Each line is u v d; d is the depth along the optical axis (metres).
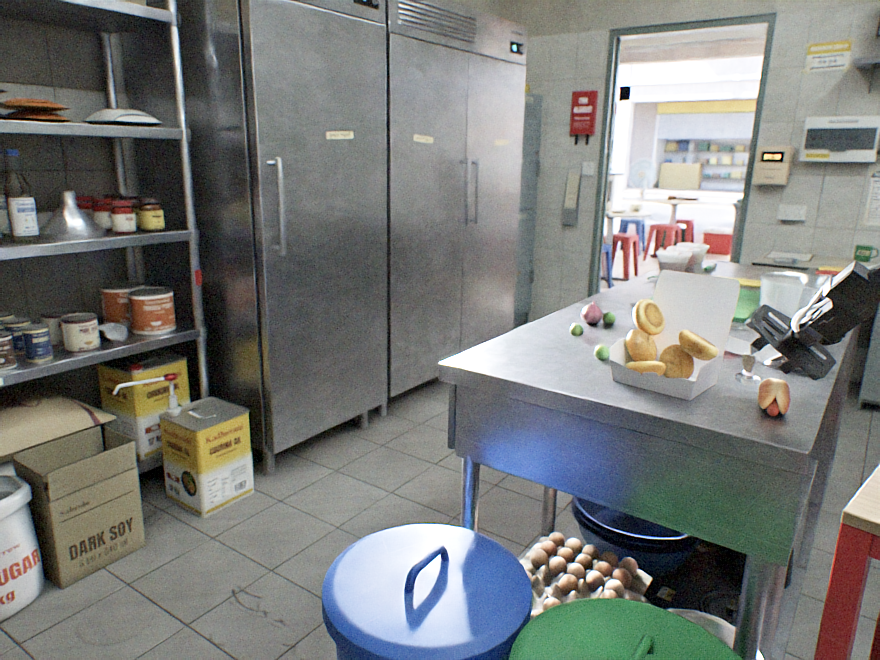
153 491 2.521
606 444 1.173
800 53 3.734
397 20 2.742
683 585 1.784
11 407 2.152
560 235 4.809
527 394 1.232
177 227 2.477
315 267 2.552
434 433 3.076
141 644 1.756
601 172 4.537
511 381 1.247
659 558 1.741
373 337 2.921
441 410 3.349
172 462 2.388
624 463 1.160
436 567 1.162
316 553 2.153
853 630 0.773
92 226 2.144
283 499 2.481
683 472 1.101
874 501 0.770
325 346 2.673
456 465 2.768
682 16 4.048
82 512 1.973
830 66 3.664
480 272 3.639
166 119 2.493
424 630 1.018
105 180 2.615
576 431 1.203
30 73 2.341
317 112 2.429
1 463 2.097
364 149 2.670
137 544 2.150
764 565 1.061
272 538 2.231
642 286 2.154
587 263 4.734
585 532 1.849
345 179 2.608
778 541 1.035
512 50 3.530
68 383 2.629
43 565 2.000
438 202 3.195
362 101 2.615
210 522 2.320
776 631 1.624
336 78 2.479
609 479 1.184
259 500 2.468
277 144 2.300
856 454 2.958
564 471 1.236
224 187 2.378
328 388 2.731
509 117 3.618
